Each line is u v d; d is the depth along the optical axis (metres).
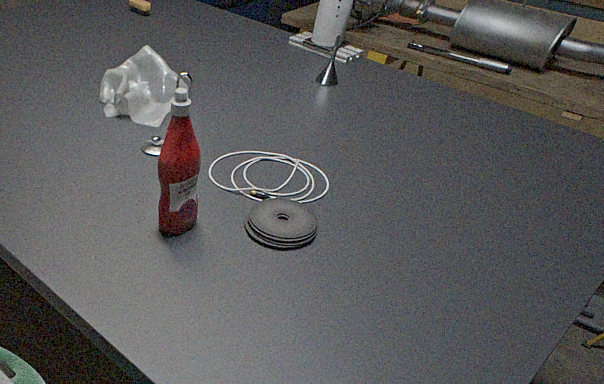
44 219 0.825
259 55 1.363
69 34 1.428
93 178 0.915
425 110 1.158
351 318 0.692
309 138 1.047
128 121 1.073
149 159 0.968
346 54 1.332
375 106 1.164
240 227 0.827
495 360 0.648
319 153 1.005
